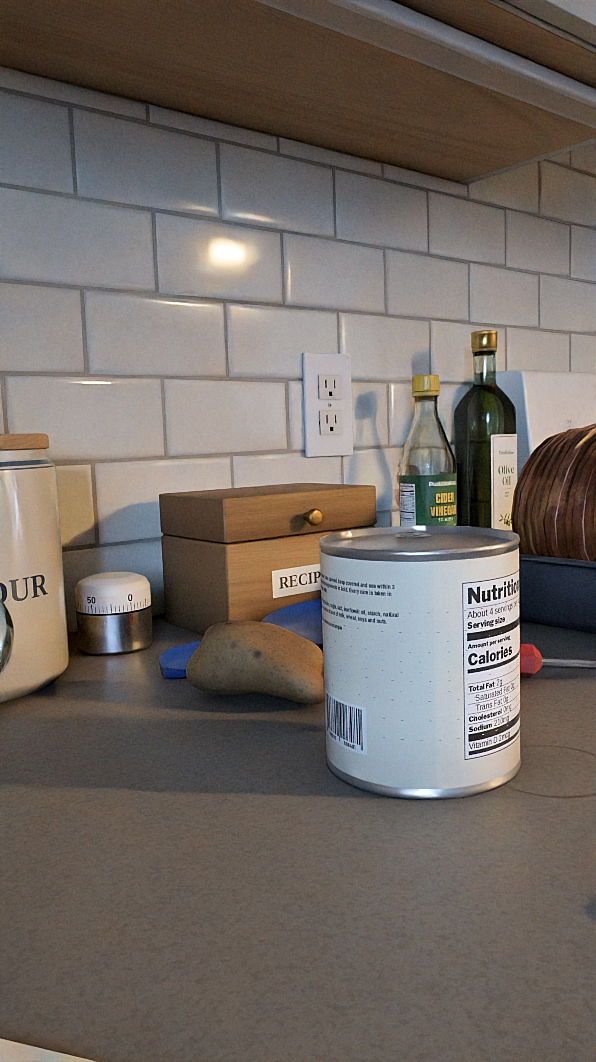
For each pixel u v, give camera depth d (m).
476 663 0.387
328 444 0.929
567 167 1.195
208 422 0.834
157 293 0.790
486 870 0.326
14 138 0.694
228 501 0.687
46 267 0.718
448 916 0.296
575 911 0.297
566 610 0.693
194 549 0.730
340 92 0.762
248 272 0.852
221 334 0.836
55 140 0.716
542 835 0.353
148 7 0.601
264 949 0.281
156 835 0.365
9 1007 0.256
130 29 0.632
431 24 0.626
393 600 0.383
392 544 0.427
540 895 0.308
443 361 1.050
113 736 0.489
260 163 0.853
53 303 0.724
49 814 0.389
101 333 0.754
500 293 1.114
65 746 0.476
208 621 0.722
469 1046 0.233
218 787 0.413
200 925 0.296
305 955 0.277
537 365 1.177
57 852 0.353
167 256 0.792
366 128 0.854
